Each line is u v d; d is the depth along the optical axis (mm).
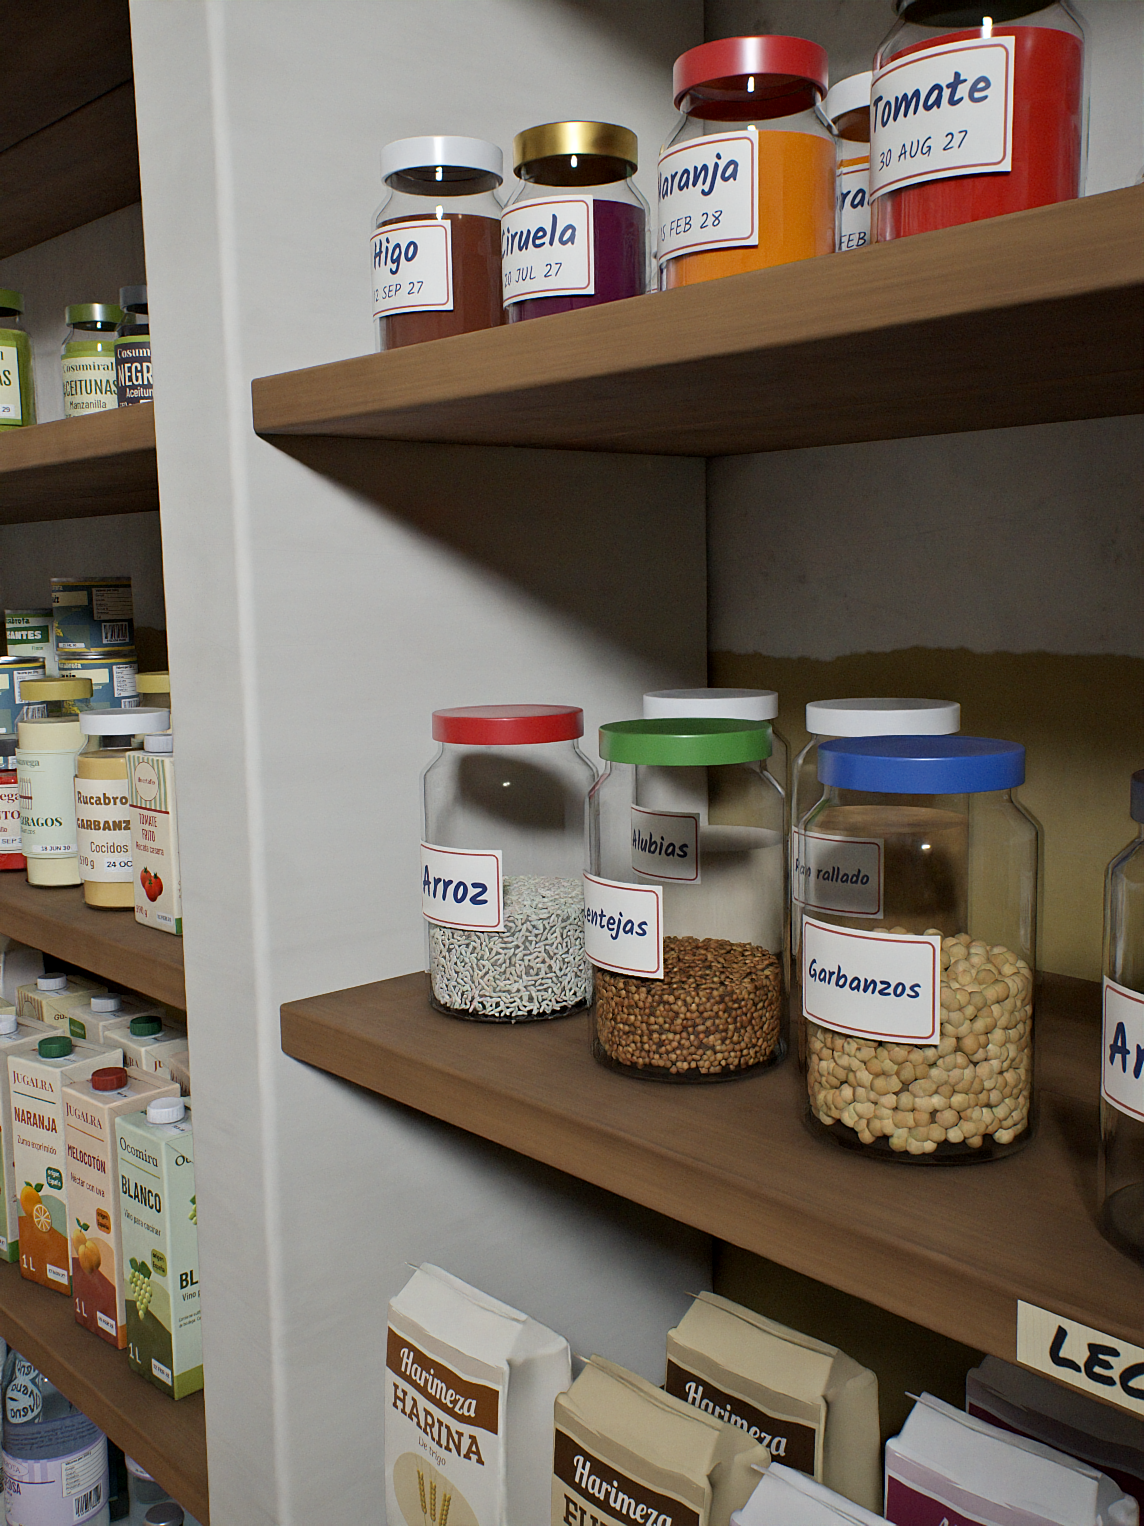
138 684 1284
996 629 940
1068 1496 698
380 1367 959
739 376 639
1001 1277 528
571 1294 1068
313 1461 930
